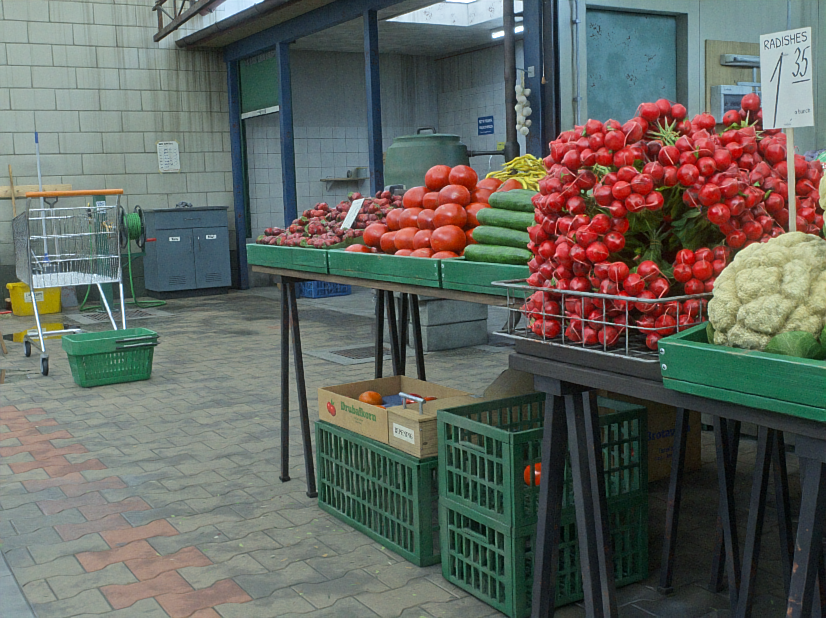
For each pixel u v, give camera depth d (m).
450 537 2.371
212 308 8.429
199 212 9.348
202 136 9.792
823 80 6.904
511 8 5.753
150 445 3.836
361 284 2.595
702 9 6.322
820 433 1.089
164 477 3.390
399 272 2.388
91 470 3.509
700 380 1.201
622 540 2.418
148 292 9.602
